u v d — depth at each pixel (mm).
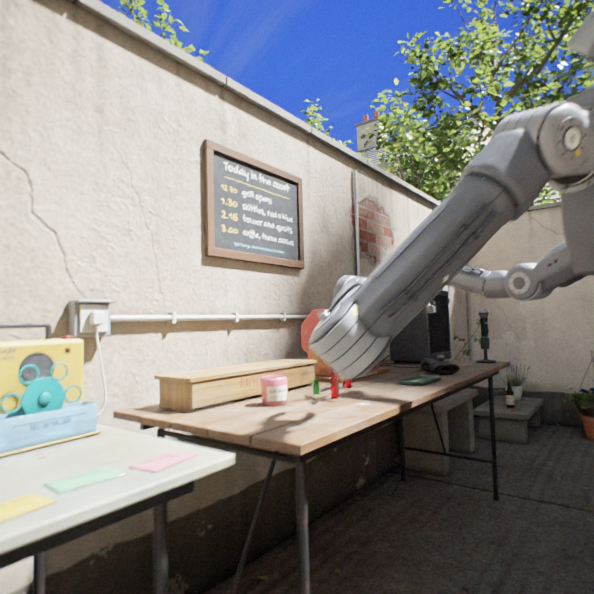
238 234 1849
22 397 912
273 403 1303
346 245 2586
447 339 2570
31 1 1248
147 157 1527
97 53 1400
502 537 1954
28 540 546
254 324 1916
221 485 1715
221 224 1774
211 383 1295
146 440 951
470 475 2733
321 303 2343
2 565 564
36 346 970
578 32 835
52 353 999
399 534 2003
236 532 1764
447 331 2579
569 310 3907
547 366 3997
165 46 1578
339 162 2574
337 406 1278
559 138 647
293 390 1603
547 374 3995
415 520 2140
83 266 1326
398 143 6083
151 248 1520
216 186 1764
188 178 1667
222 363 1754
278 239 2062
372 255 2845
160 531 780
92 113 1375
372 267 2836
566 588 1574
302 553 993
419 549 1868
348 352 647
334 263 2469
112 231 1408
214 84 1803
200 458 812
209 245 1705
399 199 3240
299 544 996
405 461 2880
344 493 2420
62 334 1266
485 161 664
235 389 1371
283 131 2159
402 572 1700
